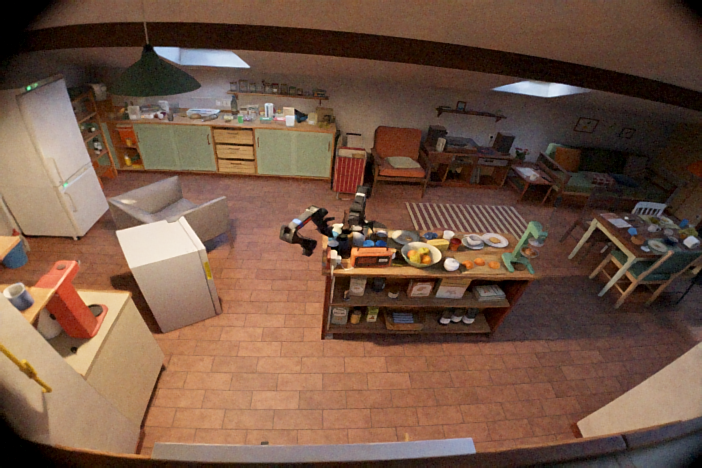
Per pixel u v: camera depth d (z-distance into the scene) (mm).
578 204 5110
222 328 2733
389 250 2207
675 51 1860
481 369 2669
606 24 1668
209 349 2556
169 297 2409
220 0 1794
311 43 2394
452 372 2623
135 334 1930
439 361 2696
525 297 3412
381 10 1877
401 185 5155
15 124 2440
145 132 4227
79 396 1373
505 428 2272
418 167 4751
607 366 2782
